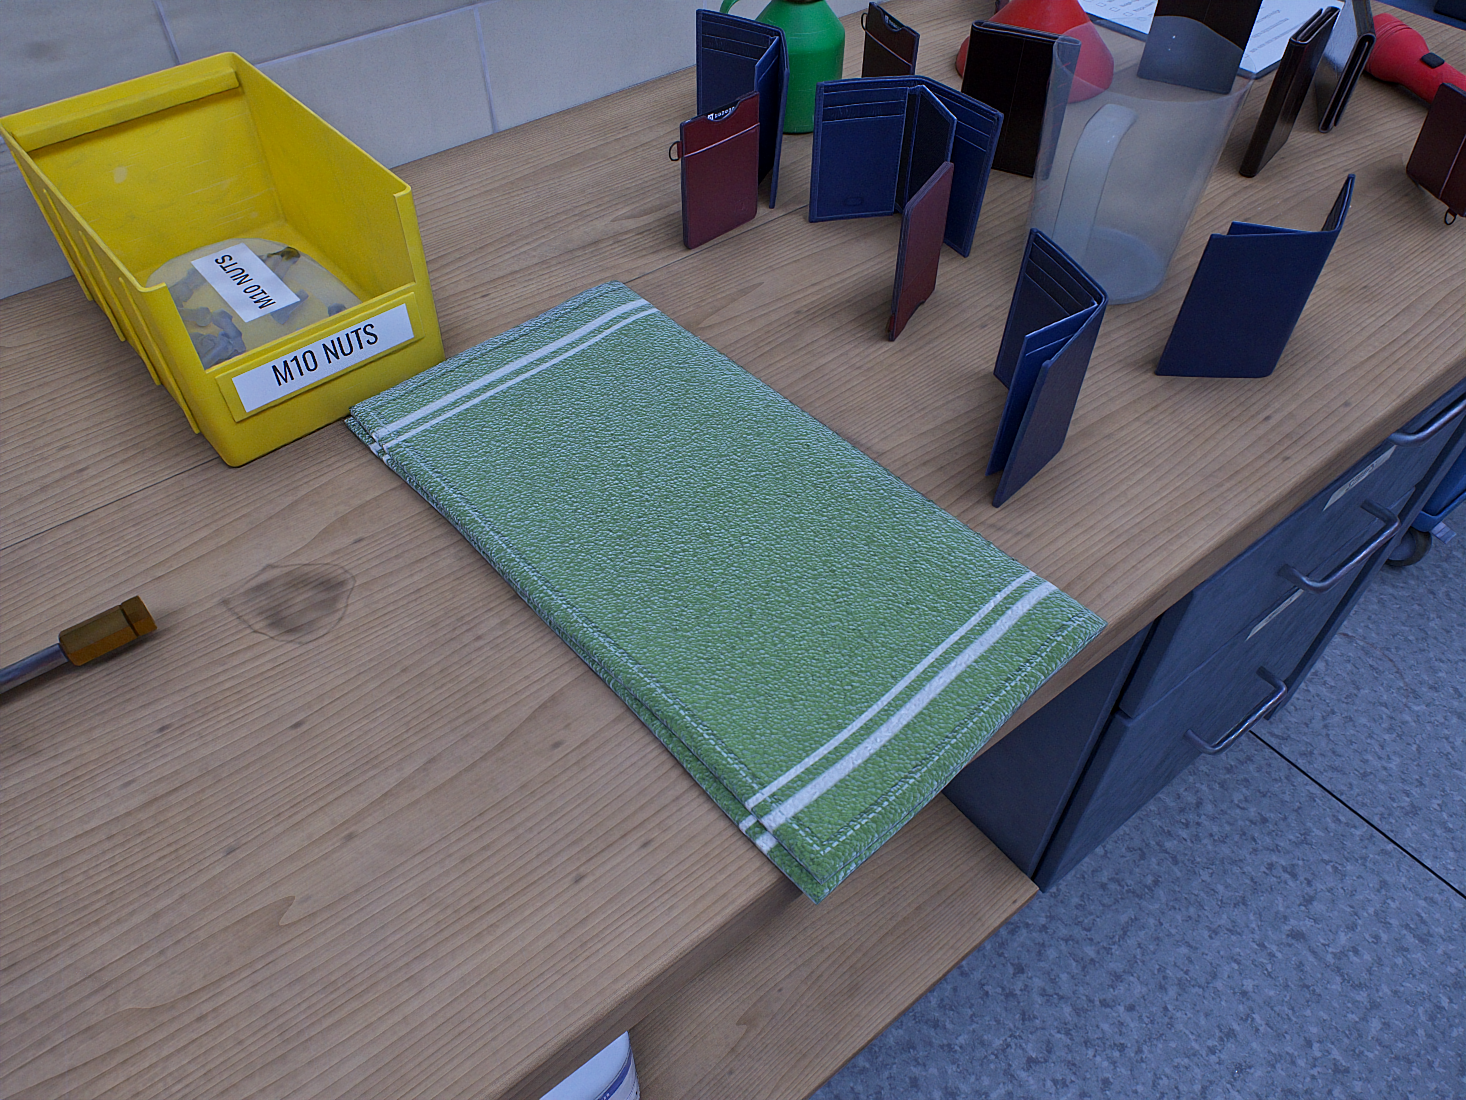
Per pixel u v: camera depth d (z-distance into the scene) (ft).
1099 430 2.101
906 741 1.581
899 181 2.565
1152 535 1.912
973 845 4.036
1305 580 3.187
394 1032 1.338
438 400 2.100
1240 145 2.874
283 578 1.838
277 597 1.809
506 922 1.433
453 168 2.779
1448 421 2.789
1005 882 3.938
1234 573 2.866
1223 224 2.608
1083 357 1.853
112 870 1.481
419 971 1.389
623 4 2.939
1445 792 4.872
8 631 1.759
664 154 2.832
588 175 2.757
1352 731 5.089
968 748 1.574
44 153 2.170
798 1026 3.594
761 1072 3.497
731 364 2.202
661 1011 3.625
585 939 1.418
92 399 2.154
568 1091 2.863
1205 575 1.981
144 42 2.278
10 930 1.423
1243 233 2.018
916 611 1.755
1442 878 4.604
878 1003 3.645
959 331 2.315
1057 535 1.911
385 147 2.753
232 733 1.629
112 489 1.982
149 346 1.998
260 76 2.226
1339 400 2.164
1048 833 3.750
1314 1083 4.043
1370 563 4.291
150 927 1.427
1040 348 1.810
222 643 1.744
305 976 1.384
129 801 1.552
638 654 1.687
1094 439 2.083
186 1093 1.290
